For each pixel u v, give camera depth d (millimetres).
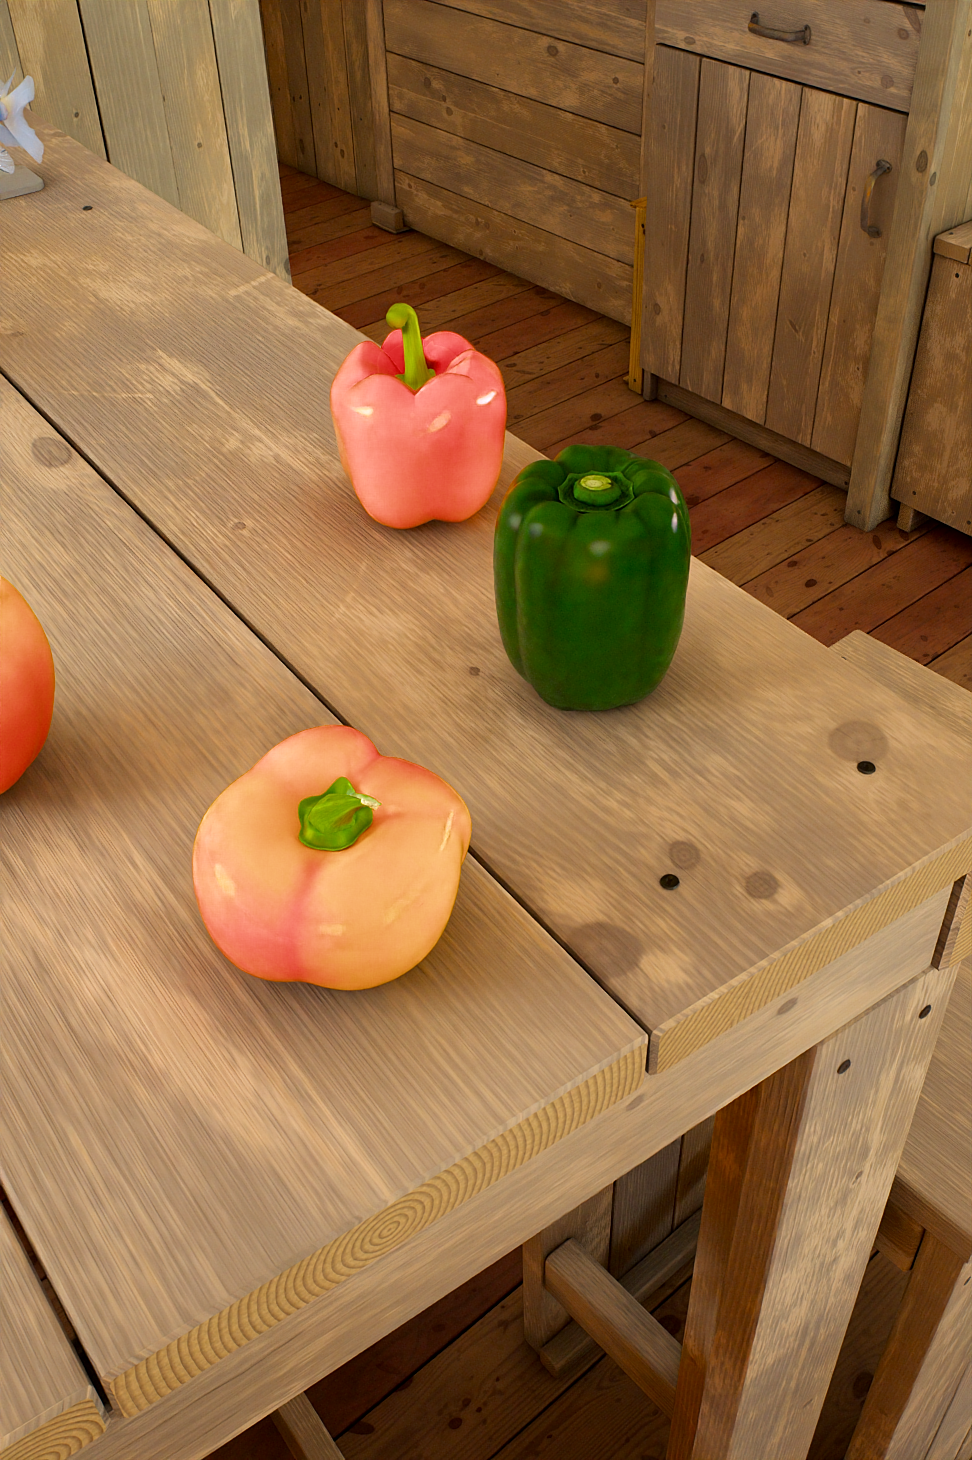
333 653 632
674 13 2475
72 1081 462
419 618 650
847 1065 614
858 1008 585
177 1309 403
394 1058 466
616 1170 529
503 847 539
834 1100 631
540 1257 1346
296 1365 463
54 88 1850
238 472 751
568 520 526
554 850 537
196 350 859
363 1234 429
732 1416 831
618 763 573
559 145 3170
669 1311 1519
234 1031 476
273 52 3948
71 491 738
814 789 559
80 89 1873
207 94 1998
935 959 607
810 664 618
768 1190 675
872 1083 649
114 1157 440
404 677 618
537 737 586
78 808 559
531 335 3278
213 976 494
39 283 940
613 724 591
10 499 734
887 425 2484
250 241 2166
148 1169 437
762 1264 713
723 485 2768
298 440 774
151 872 532
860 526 2636
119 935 509
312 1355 466
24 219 1026
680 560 540
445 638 638
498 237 3479
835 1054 601
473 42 3230
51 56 1826
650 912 513
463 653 629
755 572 2546
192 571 681
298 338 868
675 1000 483
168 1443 441
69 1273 412
